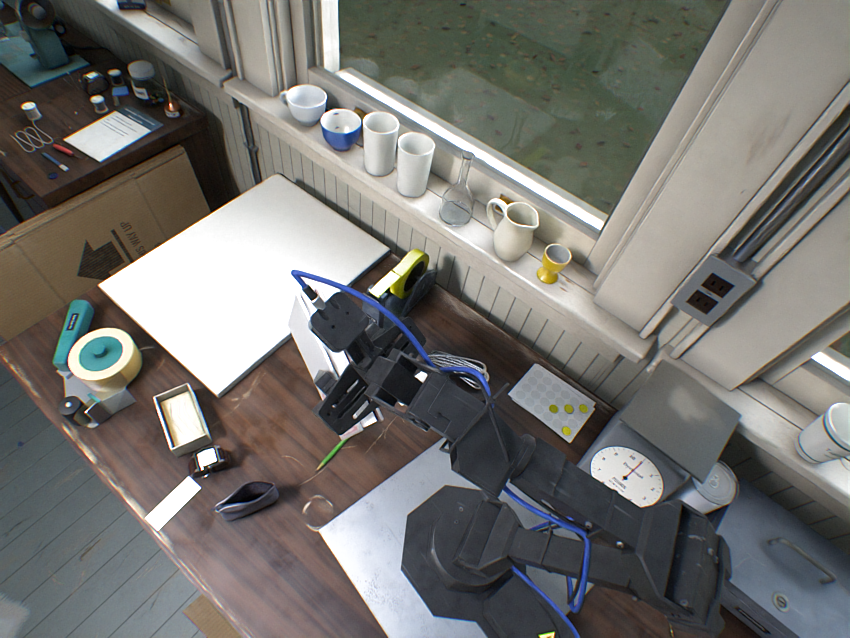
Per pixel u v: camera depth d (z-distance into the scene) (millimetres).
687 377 844
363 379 556
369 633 764
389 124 1034
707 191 677
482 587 747
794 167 586
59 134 1287
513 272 962
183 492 850
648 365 971
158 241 1426
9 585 1362
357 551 817
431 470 905
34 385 928
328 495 873
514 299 1110
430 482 892
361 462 911
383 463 914
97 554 1429
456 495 875
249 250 1136
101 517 1484
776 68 545
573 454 960
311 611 773
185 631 1349
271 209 1214
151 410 925
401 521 850
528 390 1027
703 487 835
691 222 719
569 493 473
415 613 776
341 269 1132
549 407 1009
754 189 636
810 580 788
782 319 718
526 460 462
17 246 1151
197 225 1162
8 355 955
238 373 965
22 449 1568
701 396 826
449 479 899
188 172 1404
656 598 452
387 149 1017
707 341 826
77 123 1318
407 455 927
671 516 489
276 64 1138
